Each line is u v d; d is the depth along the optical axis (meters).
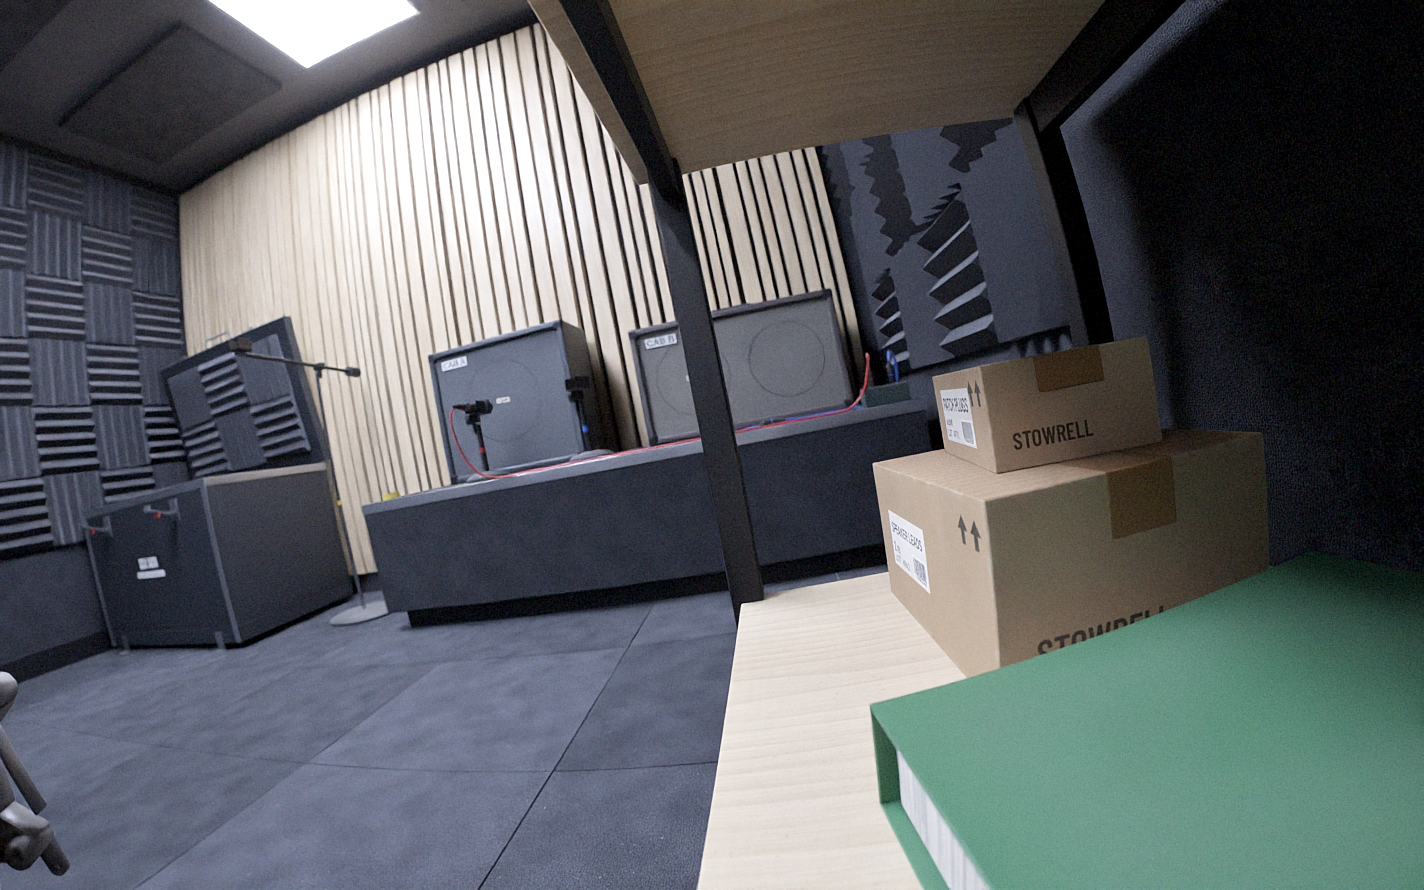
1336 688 0.135
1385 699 0.118
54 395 1.814
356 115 2.301
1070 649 0.237
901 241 1.364
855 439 1.438
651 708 0.944
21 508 1.615
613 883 0.528
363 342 2.363
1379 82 0.203
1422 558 0.234
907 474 0.426
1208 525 0.267
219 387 2.276
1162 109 0.418
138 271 2.267
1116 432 0.319
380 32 1.994
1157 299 0.512
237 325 2.472
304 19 1.738
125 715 1.131
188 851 0.593
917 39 0.416
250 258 2.437
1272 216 0.329
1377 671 0.131
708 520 1.511
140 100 1.762
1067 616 0.280
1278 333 0.352
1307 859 0.086
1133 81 0.444
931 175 1.002
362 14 1.824
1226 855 0.100
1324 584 0.198
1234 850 0.101
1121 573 0.275
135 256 2.258
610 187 2.167
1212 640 0.198
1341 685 0.135
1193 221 0.426
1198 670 0.183
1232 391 0.423
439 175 2.247
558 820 0.657
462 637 1.549
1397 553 0.255
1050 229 0.558
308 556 2.124
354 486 2.402
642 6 0.344
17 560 1.568
